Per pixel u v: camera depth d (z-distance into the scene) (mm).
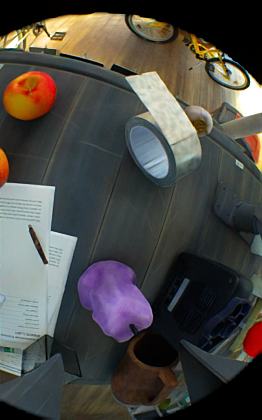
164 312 279
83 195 278
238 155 340
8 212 256
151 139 272
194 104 1250
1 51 205
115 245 298
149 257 313
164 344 306
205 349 173
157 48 1114
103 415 1584
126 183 289
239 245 370
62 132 259
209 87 1271
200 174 319
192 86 1229
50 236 274
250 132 450
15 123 241
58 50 962
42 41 912
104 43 1021
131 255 306
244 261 386
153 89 178
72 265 287
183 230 323
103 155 277
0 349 262
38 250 268
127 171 288
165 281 319
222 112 820
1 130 238
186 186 314
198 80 1237
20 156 251
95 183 280
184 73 1199
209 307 202
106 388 1445
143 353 327
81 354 313
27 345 286
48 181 265
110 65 1068
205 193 326
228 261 366
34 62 228
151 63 1127
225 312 171
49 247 276
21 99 176
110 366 335
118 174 285
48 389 59
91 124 267
